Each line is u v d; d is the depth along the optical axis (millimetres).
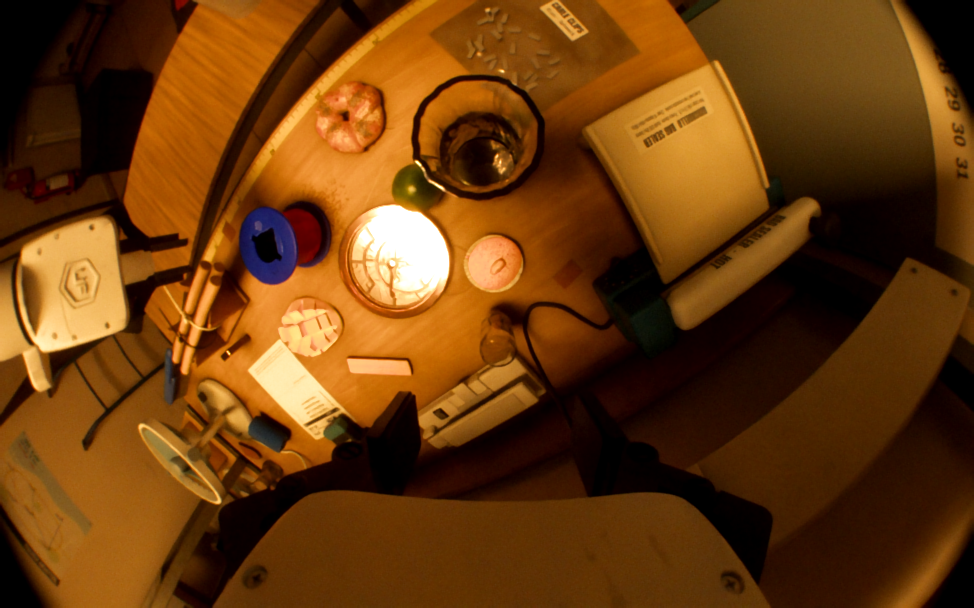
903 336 73
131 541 397
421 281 351
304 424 498
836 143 151
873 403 82
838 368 121
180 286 263
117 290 105
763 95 221
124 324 115
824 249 272
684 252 270
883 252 148
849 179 161
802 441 118
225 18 176
